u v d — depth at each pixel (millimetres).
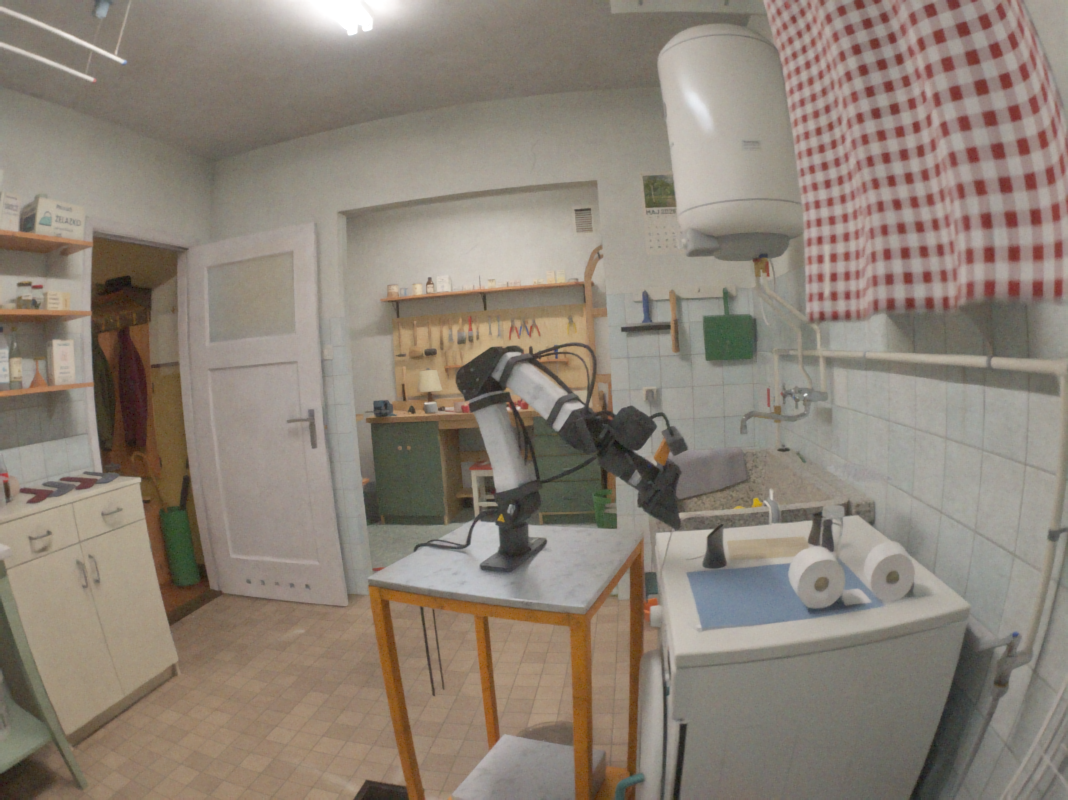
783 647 758
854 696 743
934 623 715
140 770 1366
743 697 772
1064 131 117
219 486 3091
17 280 1753
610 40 2270
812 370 1919
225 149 3042
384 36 2101
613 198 2866
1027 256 167
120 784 1246
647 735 946
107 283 3105
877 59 289
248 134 2898
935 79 199
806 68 423
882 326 1294
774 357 2299
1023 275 170
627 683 2148
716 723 781
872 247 339
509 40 2252
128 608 1870
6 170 1578
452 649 2550
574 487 4456
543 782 1256
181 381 3132
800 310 2011
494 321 5046
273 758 1625
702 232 1733
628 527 2969
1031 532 642
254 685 2127
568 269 4944
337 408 3167
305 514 3040
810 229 464
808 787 761
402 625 2819
